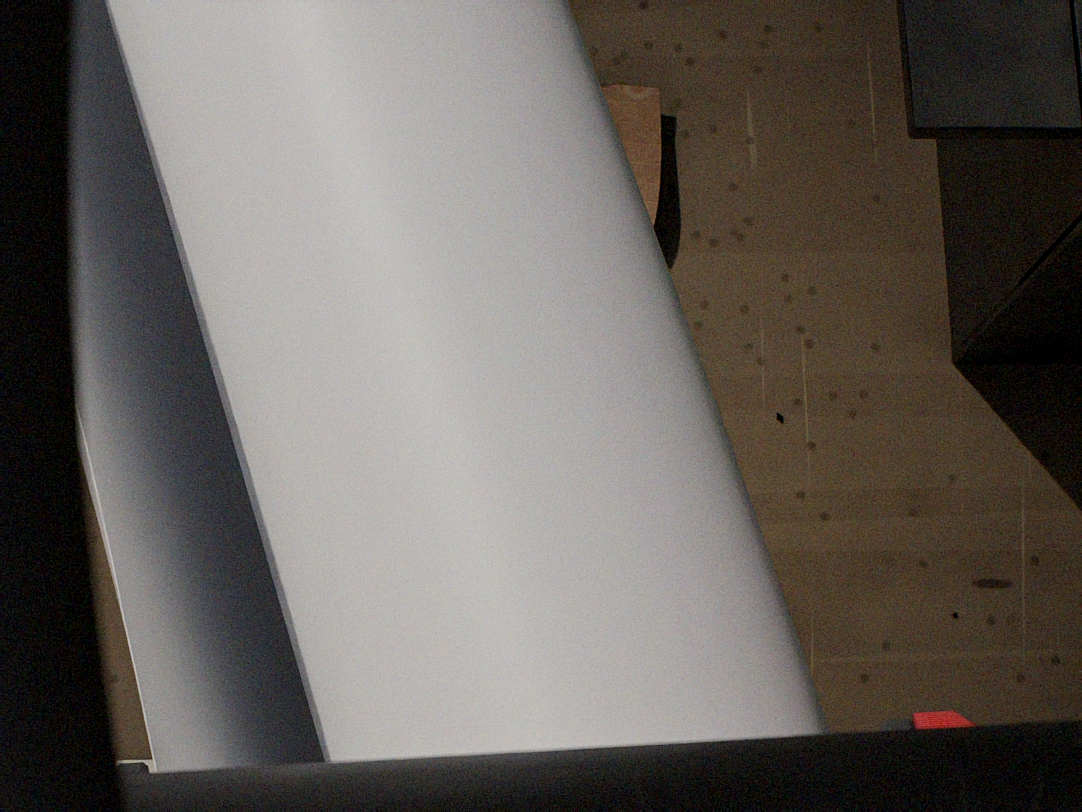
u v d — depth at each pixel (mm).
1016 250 351
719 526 174
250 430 183
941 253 405
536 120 179
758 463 406
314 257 177
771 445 406
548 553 169
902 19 309
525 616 168
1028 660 403
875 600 405
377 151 177
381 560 173
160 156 190
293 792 97
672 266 407
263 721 192
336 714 177
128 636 161
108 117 209
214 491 200
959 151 386
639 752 98
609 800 94
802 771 94
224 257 183
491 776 97
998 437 404
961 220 388
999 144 356
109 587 412
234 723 188
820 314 406
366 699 174
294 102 179
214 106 183
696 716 167
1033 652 403
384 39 179
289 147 179
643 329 177
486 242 175
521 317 173
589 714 166
